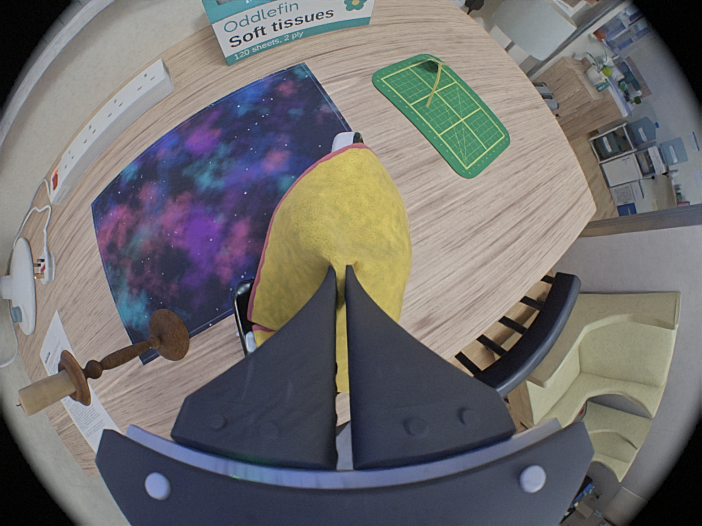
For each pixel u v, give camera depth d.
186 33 0.193
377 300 0.134
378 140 0.231
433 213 0.236
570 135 1.295
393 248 0.139
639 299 0.594
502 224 0.247
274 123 0.216
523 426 1.403
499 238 0.246
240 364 0.055
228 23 0.146
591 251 0.952
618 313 0.685
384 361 0.058
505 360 0.333
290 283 0.150
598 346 0.867
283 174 0.216
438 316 0.235
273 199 0.215
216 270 0.207
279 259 0.151
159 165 0.199
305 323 0.072
